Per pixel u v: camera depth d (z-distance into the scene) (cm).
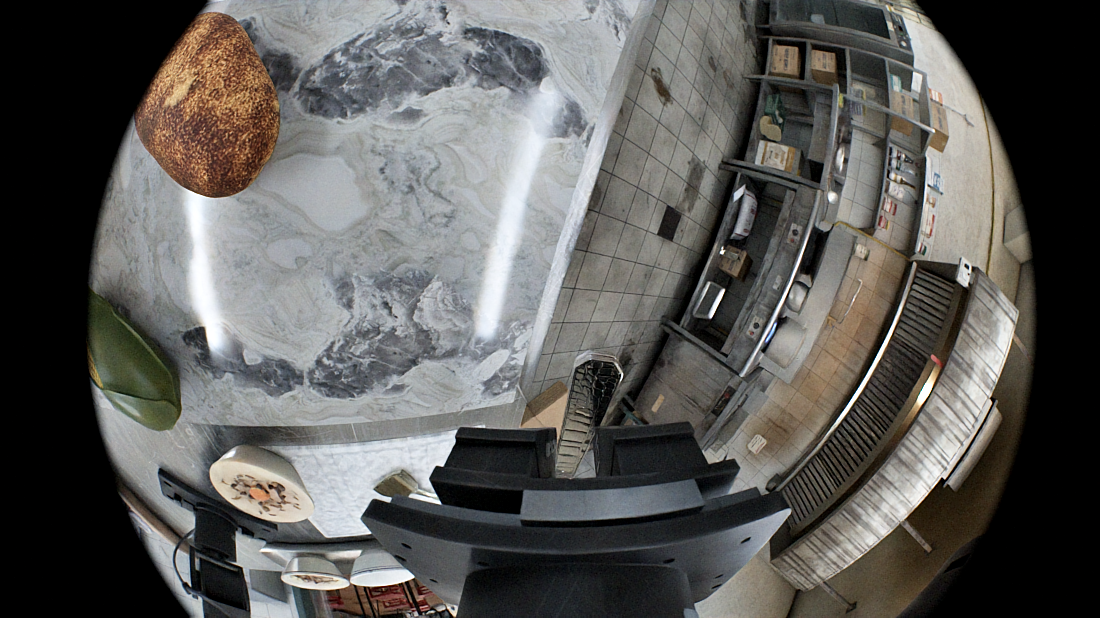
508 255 18.5
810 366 152.9
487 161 14.3
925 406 41.9
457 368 20.7
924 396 53.8
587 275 138.2
